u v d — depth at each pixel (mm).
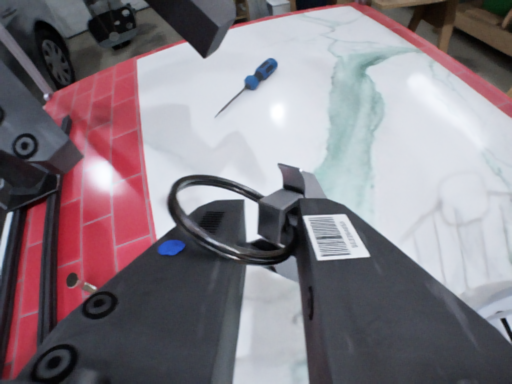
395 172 394
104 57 2519
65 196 453
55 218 417
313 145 442
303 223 78
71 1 2850
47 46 1807
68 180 475
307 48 621
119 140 515
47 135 71
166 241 73
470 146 402
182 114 530
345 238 70
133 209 416
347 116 472
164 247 70
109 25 2252
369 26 672
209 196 411
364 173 400
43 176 447
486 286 279
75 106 625
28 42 1517
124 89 625
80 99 640
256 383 264
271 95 528
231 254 64
